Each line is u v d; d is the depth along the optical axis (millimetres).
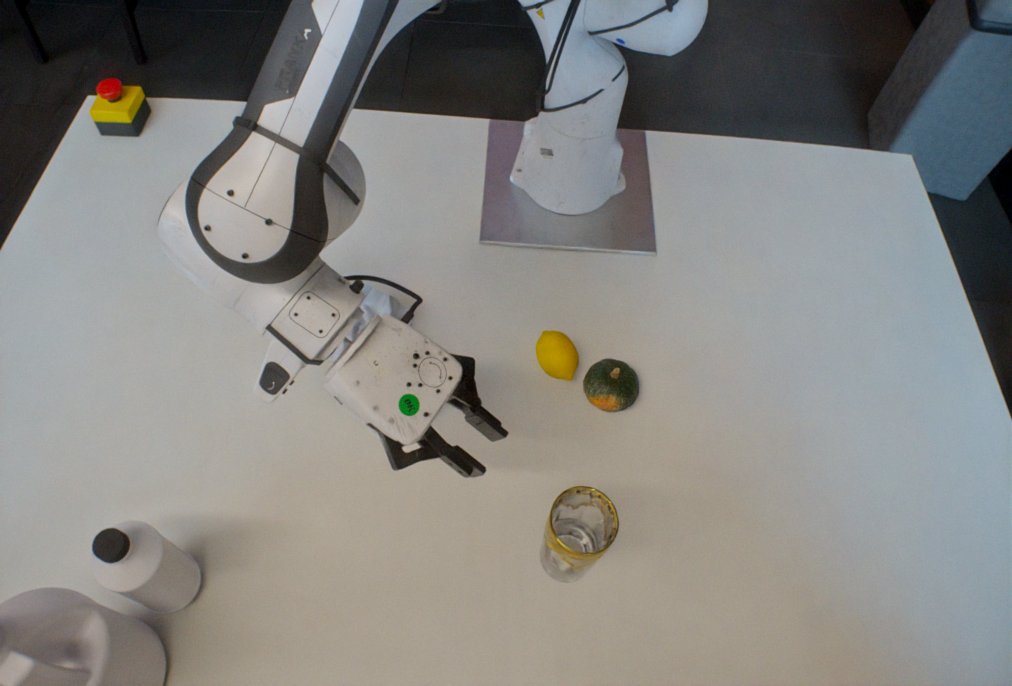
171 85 2406
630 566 791
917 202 1137
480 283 997
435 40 2613
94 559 630
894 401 926
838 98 2565
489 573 778
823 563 803
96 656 568
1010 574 805
